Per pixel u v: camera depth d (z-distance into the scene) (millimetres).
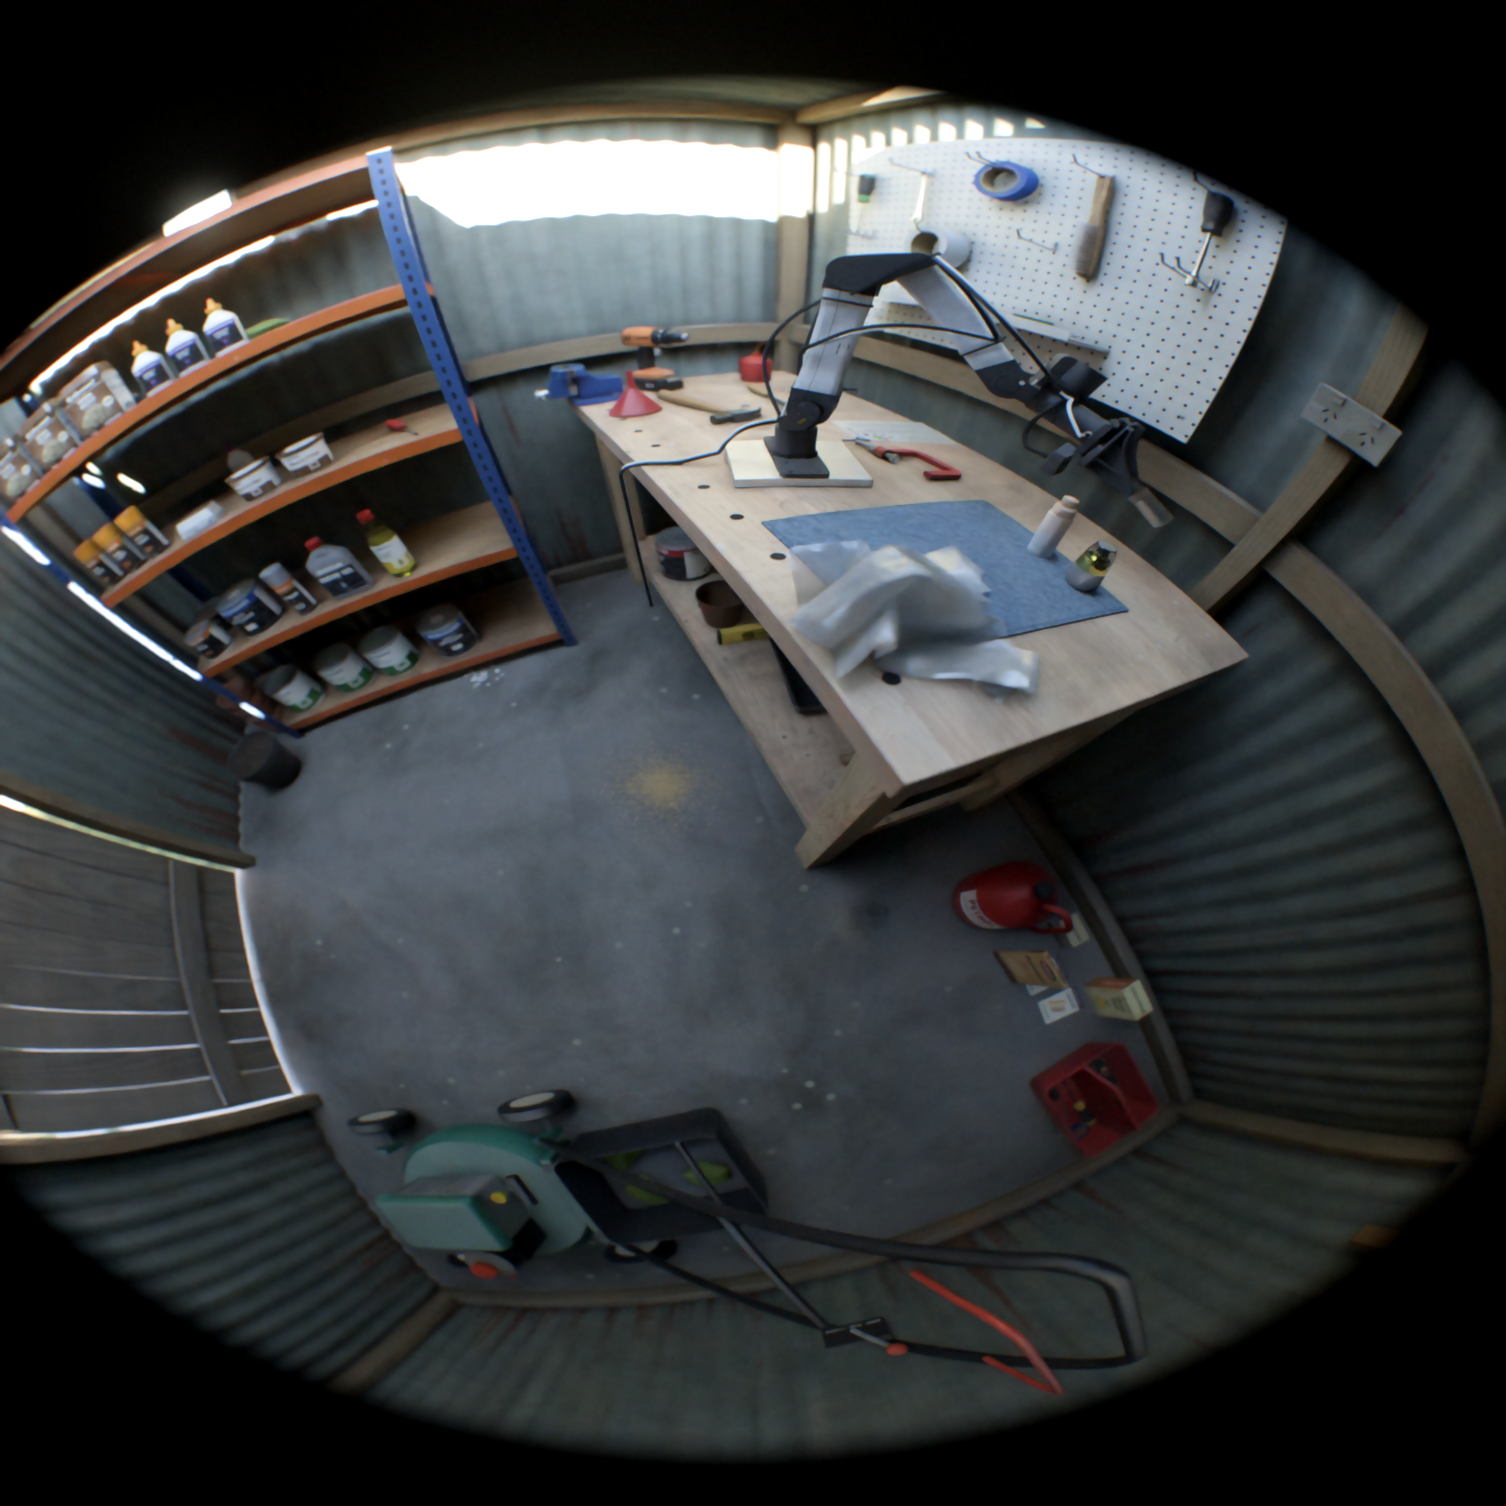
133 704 899
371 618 1552
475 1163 715
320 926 1130
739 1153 796
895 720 423
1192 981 829
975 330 326
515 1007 1053
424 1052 977
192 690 1193
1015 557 537
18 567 363
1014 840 1244
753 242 561
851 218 352
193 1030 686
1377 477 177
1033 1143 825
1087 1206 564
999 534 562
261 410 615
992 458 789
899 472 653
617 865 1233
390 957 1100
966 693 437
